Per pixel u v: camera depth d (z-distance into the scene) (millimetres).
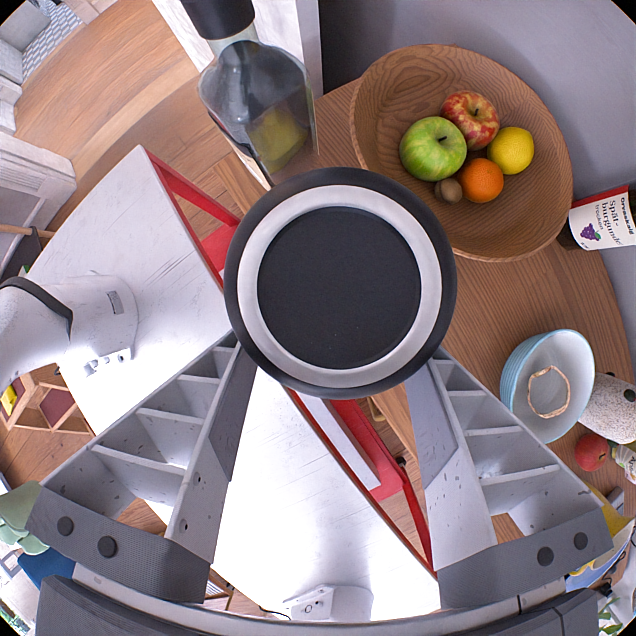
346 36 533
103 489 56
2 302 199
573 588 342
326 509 454
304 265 65
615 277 332
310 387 70
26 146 807
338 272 65
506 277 337
